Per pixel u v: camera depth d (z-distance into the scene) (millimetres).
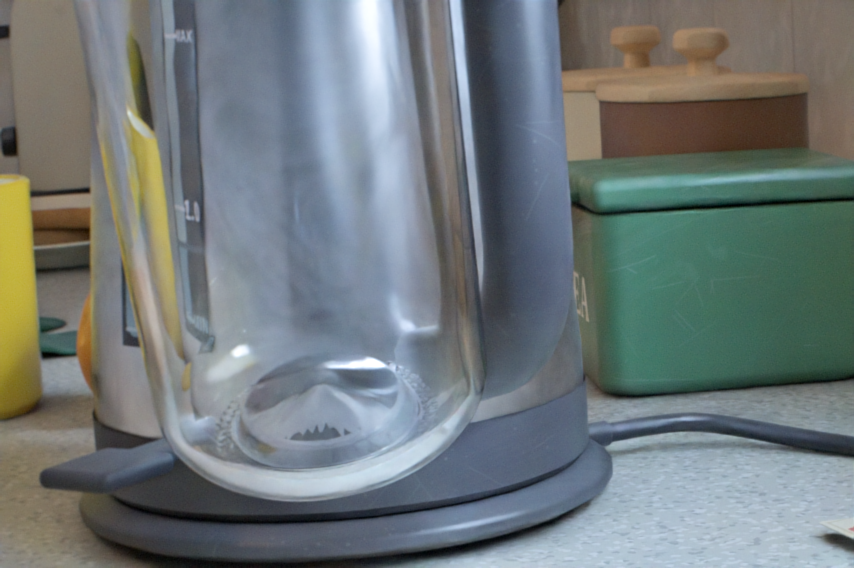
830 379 834
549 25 526
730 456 716
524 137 527
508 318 541
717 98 908
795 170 809
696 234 806
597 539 620
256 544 589
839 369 830
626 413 793
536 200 530
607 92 932
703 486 677
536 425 620
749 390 826
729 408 794
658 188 798
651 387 818
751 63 1188
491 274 539
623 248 802
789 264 816
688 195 801
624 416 788
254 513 594
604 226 802
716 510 646
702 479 686
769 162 834
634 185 797
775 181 807
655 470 701
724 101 909
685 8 1307
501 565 597
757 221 810
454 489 603
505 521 606
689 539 615
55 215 1322
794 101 930
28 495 709
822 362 828
